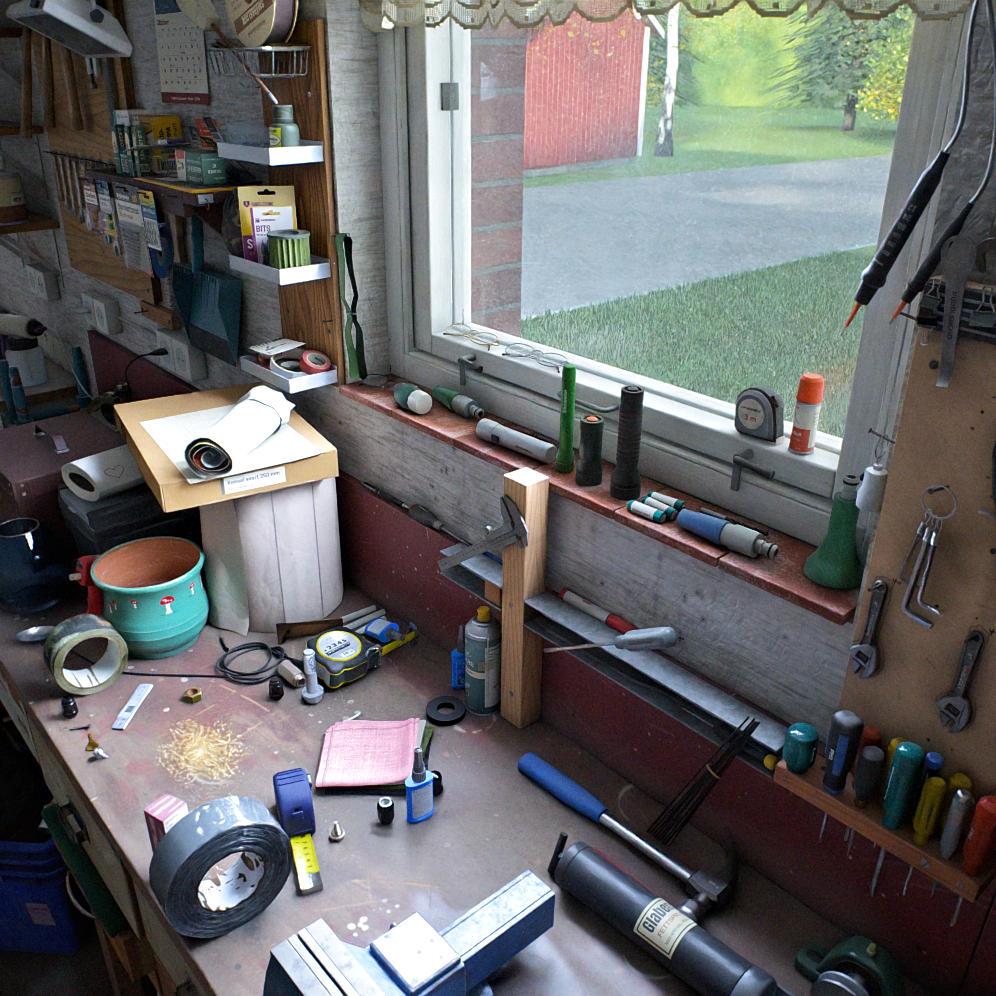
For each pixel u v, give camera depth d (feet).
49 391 8.629
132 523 5.234
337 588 5.326
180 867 3.096
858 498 2.835
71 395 8.779
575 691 4.212
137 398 7.699
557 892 3.531
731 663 3.529
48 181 8.176
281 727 4.402
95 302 7.674
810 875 3.421
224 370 6.358
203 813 3.235
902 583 2.802
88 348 8.599
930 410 2.584
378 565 5.299
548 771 4.028
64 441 6.019
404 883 3.564
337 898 3.494
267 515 4.820
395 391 4.746
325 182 4.663
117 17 5.987
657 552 3.667
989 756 2.734
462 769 4.152
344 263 4.716
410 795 3.784
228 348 5.939
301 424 5.063
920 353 2.561
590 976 3.198
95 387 8.766
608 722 4.091
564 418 3.929
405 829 3.819
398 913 3.435
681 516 3.494
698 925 3.226
